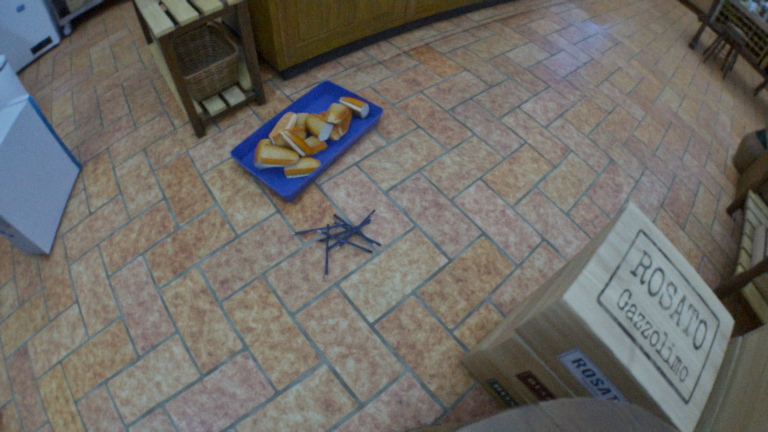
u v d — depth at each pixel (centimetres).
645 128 149.6
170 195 111.9
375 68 152.8
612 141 140.6
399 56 159.2
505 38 178.5
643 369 38.1
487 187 120.9
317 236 107.5
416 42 167.6
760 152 122.5
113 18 190.1
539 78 160.2
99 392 74.6
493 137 134.1
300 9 117.0
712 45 215.3
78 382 74.6
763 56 275.0
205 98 124.2
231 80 126.0
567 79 162.9
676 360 38.5
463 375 87.7
